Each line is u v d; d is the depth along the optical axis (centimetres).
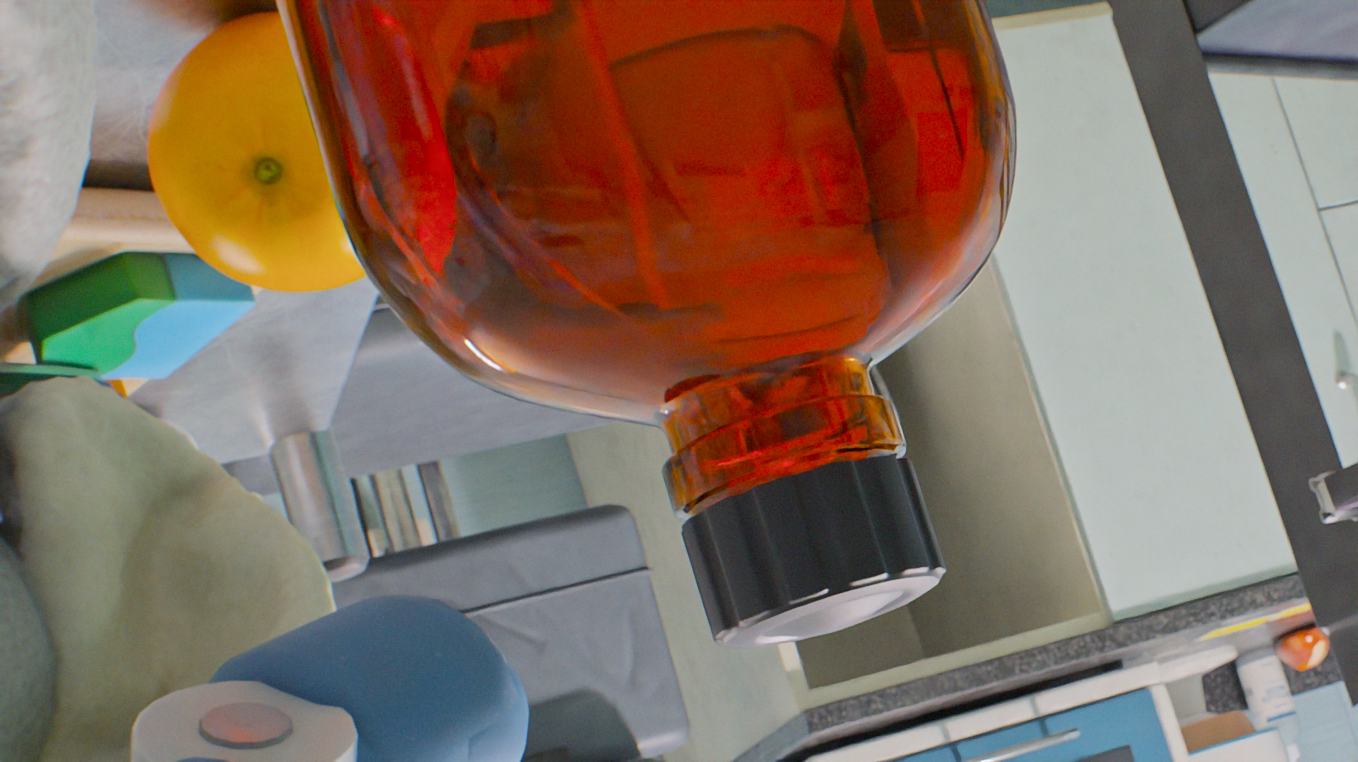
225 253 57.6
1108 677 290.2
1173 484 291.3
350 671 19.7
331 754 18.8
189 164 56.5
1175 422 293.5
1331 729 360.2
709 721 299.0
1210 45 146.5
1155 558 288.0
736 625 32.5
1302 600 294.5
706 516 32.6
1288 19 146.4
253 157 56.3
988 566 311.5
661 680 263.8
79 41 42.8
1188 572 289.2
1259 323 139.9
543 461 325.6
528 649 258.6
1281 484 140.2
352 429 234.4
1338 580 138.3
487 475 322.3
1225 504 293.3
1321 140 311.4
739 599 32.2
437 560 256.2
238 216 56.6
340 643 19.9
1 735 44.4
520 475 324.0
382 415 233.0
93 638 46.0
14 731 44.7
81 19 42.6
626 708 261.8
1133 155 300.4
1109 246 296.0
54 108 42.8
